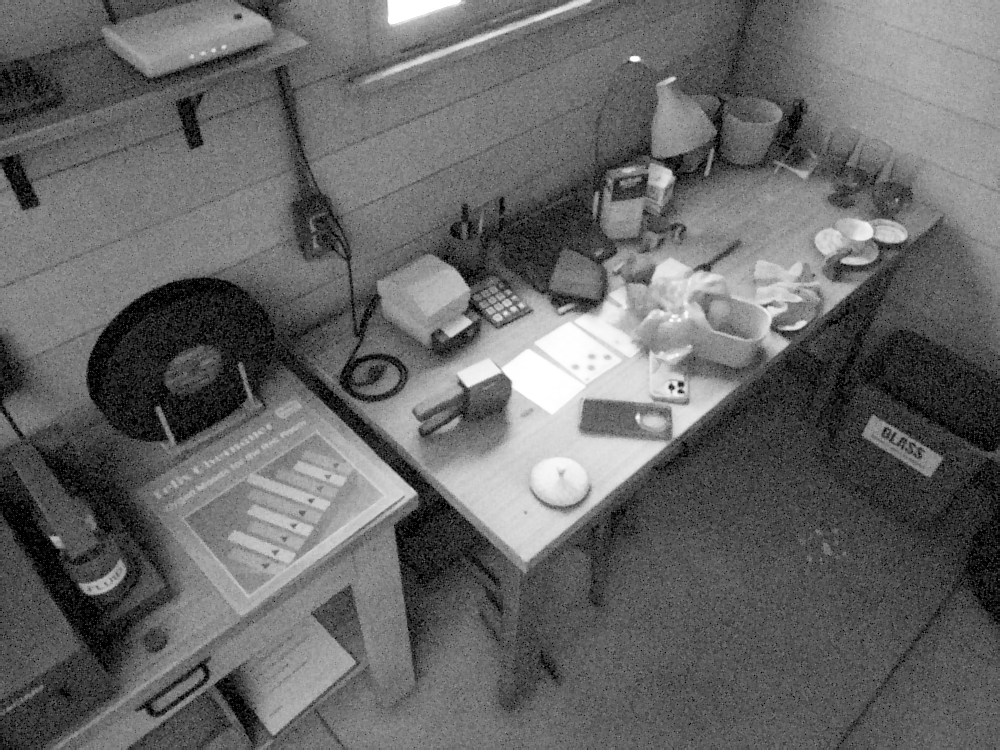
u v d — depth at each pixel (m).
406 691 1.869
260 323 1.330
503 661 1.697
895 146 2.064
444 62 1.483
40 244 1.175
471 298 1.702
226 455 1.353
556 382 1.553
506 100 1.704
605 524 1.861
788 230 1.933
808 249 1.881
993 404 2.156
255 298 1.518
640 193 1.808
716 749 1.805
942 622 2.038
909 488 2.184
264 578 1.192
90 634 1.078
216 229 1.373
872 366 2.206
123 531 1.191
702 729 1.836
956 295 2.138
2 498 1.133
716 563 2.145
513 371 1.572
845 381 2.540
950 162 1.982
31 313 1.223
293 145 1.372
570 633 1.994
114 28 1.017
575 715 1.852
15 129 0.900
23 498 1.158
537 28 1.604
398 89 1.484
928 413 2.314
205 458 1.348
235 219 1.389
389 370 1.567
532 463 1.413
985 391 2.156
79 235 1.209
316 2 1.271
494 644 1.969
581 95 1.874
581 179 2.065
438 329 1.582
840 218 1.856
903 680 1.928
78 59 1.029
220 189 1.336
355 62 1.385
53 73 0.999
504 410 1.500
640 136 2.149
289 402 1.442
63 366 1.311
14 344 1.231
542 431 1.466
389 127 1.519
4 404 1.275
